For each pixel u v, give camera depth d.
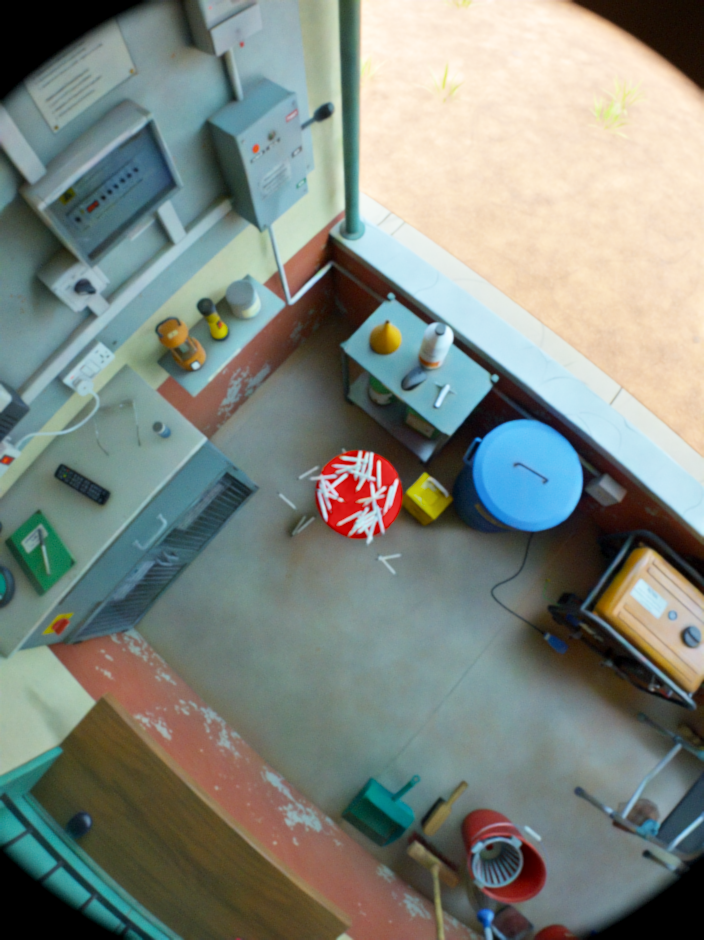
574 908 1.730
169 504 1.406
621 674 1.917
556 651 1.963
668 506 1.548
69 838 1.031
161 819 1.049
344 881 1.492
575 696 1.945
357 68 1.099
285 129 1.037
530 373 1.642
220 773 1.561
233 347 1.490
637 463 1.572
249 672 1.972
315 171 1.444
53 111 0.684
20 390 1.063
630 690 1.946
